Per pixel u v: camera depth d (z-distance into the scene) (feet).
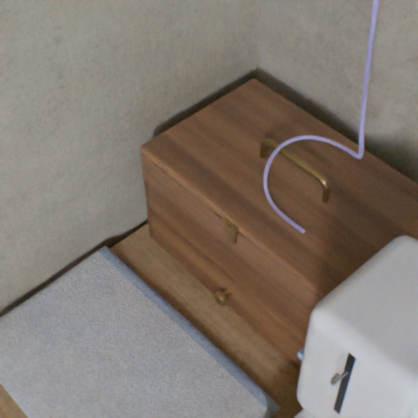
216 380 2.505
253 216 2.363
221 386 2.489
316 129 2.649
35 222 2.644
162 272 2.865
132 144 2.781
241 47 2.918
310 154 2.559
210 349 2.589
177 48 2.647
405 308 1.607
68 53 2.294
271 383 2.532
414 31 2.322
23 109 2.295
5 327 2.656
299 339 2.427
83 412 2.427
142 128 2.769
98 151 2.665
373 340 1.553
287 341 2.501
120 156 2.772
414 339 1.553
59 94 2.367
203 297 2.782
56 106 2.388
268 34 2.890
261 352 2.616
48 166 2.524
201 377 2.513
